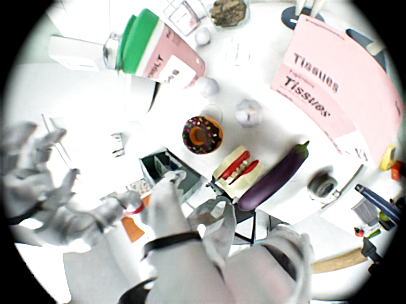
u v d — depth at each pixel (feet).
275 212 0.375
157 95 0.880
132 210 0.395
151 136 4.243
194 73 0.366
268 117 0.328
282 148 0.316
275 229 0.189
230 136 0.499
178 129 0.767
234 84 0.374
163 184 0.276
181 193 0.548
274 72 0.206
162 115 0.890
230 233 0.453
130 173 3.660
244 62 0.265
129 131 2.839
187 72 0.335
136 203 0.451
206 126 0.448
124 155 2.813
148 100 0.797
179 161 5.499
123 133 2.578
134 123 2.914
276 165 0.330
